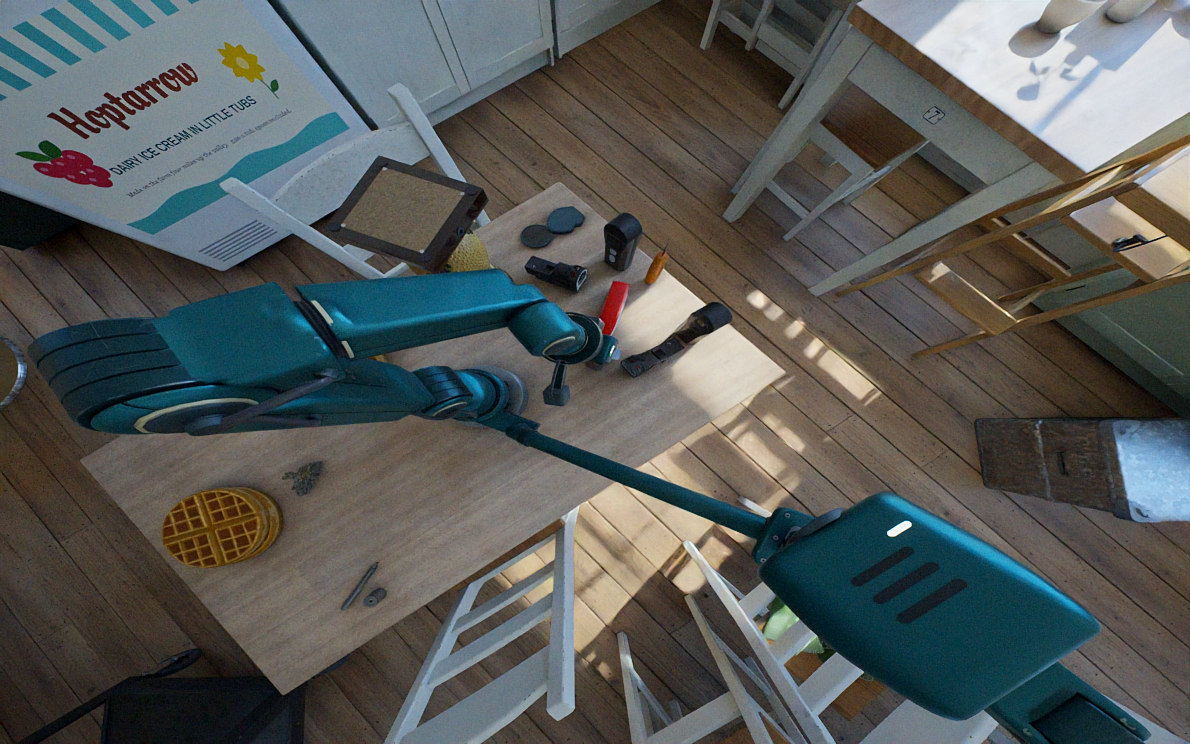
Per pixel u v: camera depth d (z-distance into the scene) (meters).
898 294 1.358
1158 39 0.643
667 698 1.193
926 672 0.102
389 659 1.221
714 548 1.251
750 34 1.336
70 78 0.749
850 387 1.316
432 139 0.562
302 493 0.563
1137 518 0.913
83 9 0.685
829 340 1.340
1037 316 0.970
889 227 1.394
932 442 1.286
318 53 1.071
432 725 0.466
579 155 1.454
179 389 0.126
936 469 1.274
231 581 0.548
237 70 0.877
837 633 0.120
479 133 1.480
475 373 0.480
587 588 1.240
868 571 0.127
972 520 1.250
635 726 0.869
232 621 0.540
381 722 1.197
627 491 1.282
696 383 0.576
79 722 1.211
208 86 0.874
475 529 0.552
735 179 1.430
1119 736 0.095
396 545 0.551
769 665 0.656
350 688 1.212
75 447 1.332
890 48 0.675
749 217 1.408
